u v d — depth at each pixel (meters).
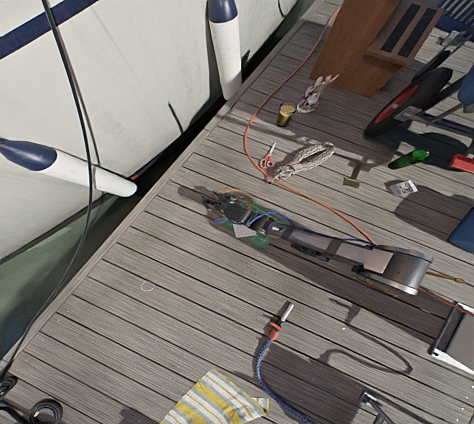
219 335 0.566
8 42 0.331
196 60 0.704
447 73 0.428
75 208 0.942
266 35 1.117
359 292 0.586
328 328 0.569
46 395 0.540
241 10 0.721
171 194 0.647
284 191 0.647
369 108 0.705
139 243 0.618
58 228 1.119
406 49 0.553
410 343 0.560
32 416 0.522
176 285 0.593
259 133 0.688
